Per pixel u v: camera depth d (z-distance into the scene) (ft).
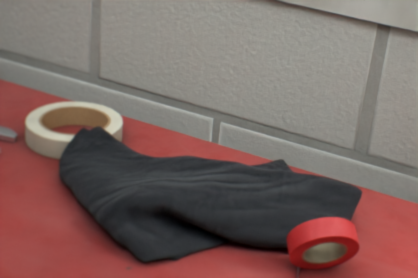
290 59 2.940
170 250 2.145
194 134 3.221
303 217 2.281
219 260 2.174
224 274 2.113
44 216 2.270
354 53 2.831
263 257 2.217
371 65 2.824
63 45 3.346
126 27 3.185
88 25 3.260
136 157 2.585
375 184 2.966
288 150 3.068
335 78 2.892
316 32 2.863
